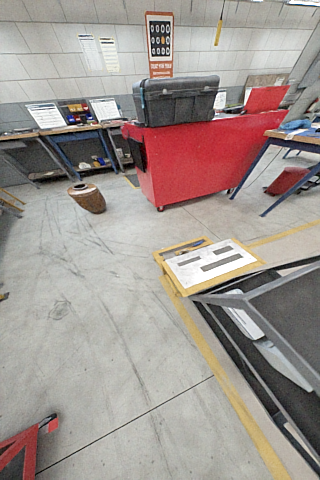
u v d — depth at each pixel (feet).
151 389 2.339
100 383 2.421
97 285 3.701
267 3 5.822
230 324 1.688
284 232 4.656
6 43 4.666
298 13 6.382
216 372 2.436
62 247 4.741
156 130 2.881
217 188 5.584
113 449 1.959
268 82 8.405
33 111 6.127
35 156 7.704
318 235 4.485
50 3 4.353
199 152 3.740
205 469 1.818
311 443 1.101
